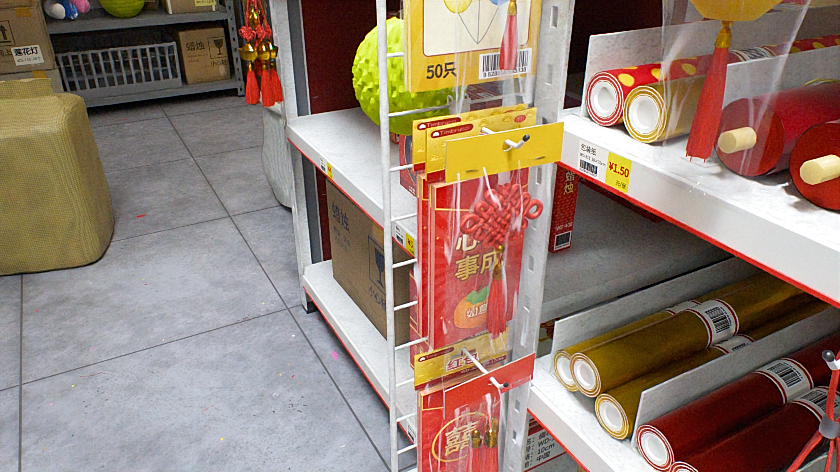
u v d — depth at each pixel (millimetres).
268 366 1435
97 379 1398
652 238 913
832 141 410
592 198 1032
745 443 591
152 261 1843
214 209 2143
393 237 983
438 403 695
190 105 3186
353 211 1307
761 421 618
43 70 2606
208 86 3214
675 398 645
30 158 1637
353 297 1437
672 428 607
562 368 726
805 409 629
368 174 1123
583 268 841
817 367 689
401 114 547
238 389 1369
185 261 1843
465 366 695
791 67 506
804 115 448
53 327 1566
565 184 831
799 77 516
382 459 1199
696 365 687
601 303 1438
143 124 2928
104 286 1727
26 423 1283
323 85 1455
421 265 602
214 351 1482
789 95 459
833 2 2856
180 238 1965
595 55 574
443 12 500
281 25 1313
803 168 409
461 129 535
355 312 1410
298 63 1405
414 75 512
